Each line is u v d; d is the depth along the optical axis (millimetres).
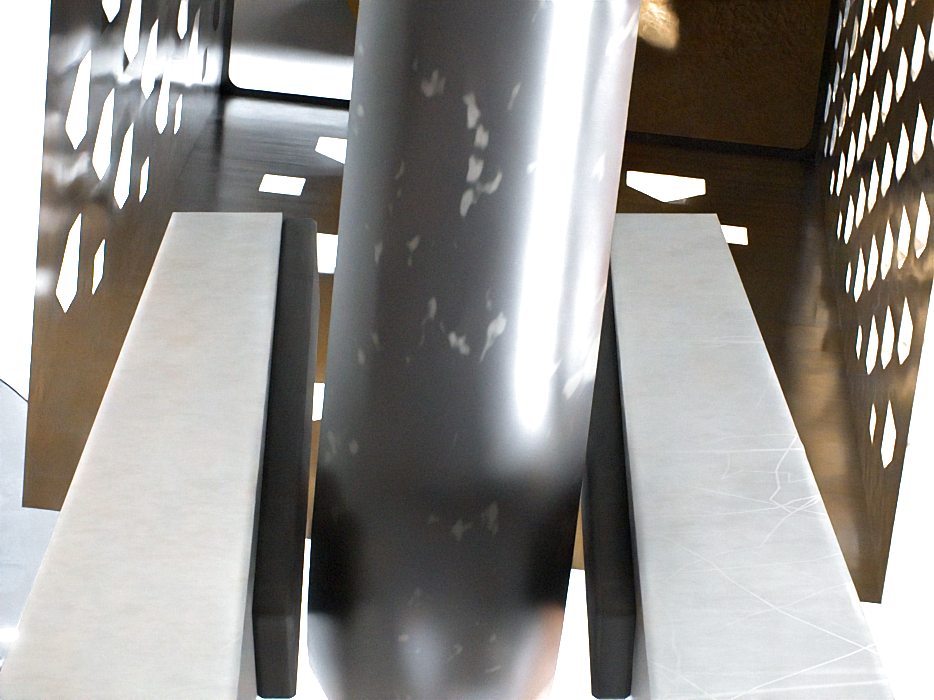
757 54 354
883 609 376
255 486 134
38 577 128
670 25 353
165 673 123
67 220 184
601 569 133
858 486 199
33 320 170
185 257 151
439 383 127
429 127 124
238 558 130
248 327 145
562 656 386
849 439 212
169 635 125
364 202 128
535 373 128
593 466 139
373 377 128
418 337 127
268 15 361
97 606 127
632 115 357
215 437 137
